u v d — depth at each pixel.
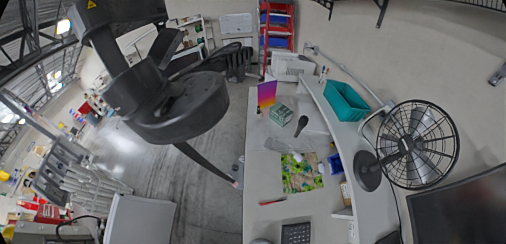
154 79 0.086
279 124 0.658
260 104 0.737
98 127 1.688
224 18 1.907
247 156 0.547
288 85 1.018
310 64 0.849
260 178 0.472
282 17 1.132
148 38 1.746
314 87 0.632
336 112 0.459
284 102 0.812
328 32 0.604
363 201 0.200
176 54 1.331
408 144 0.090
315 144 0.575
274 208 0.377
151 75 0.079
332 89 0.468
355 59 0.439
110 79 2.221
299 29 1.133
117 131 1.546
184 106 0.104
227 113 1.780
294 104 0.790
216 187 1.047
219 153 1.326
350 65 0.502
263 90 0.653
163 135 0.098
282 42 1.513
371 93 0.363
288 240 0.261
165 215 0.626
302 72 0.931
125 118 0.065
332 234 0.248
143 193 0.823
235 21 2.015
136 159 1.143
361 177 0.243
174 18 1.562
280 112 0.609
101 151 1.055
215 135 1.504
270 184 0.452
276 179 0.466
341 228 0.255
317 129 0.620
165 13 0.104
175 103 0.110
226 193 1.009
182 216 0.766
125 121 0.067
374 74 0.328
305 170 0.483
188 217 0.773
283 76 0.985
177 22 1.682
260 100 0.707
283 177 0.469
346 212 0.260
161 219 0.555
